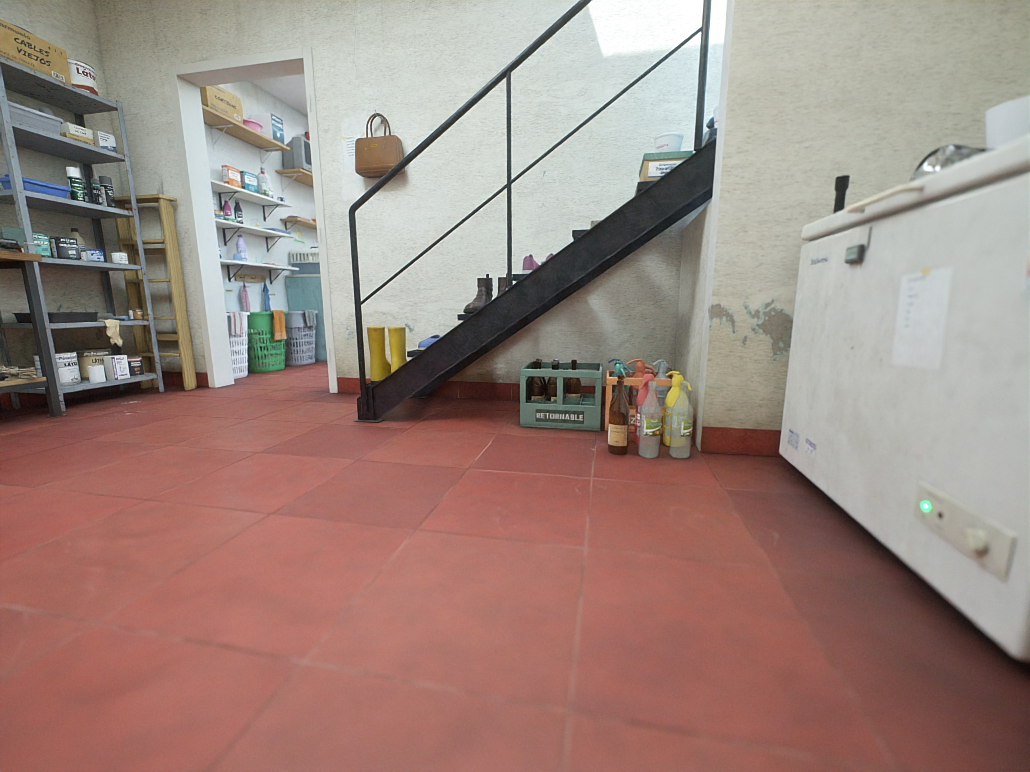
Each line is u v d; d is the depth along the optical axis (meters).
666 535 1.136
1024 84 1.374
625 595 0.902
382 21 2.528
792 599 0.890
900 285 0.987
